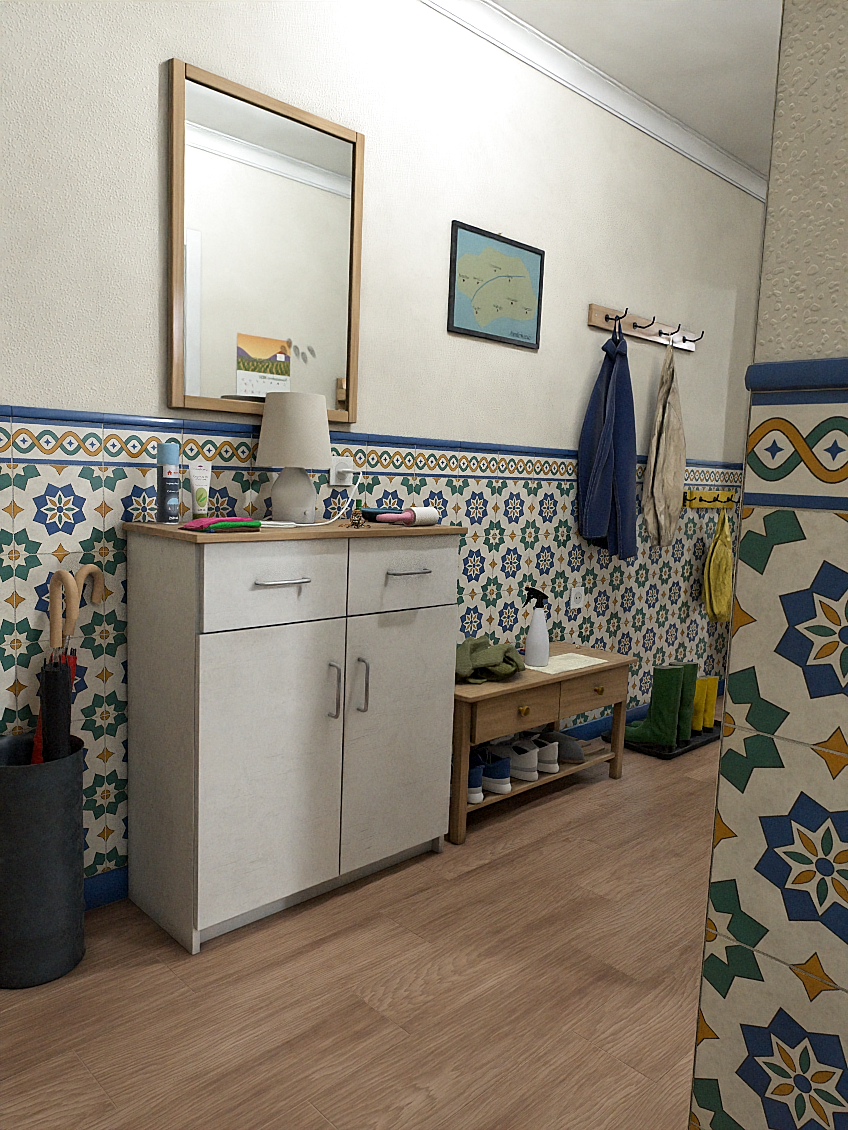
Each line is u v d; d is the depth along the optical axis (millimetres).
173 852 1900
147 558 1912
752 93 3074
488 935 1988
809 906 713
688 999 1773
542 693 2638
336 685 2040
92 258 1869
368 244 2405
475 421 2804
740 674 746
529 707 2598
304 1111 1423
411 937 1966
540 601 2778
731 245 3882
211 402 2087
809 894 713
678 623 3936
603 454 3121
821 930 707
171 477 1947
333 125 2246
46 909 1723
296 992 1743
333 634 2015
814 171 678
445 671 2309
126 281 1929
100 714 2002
